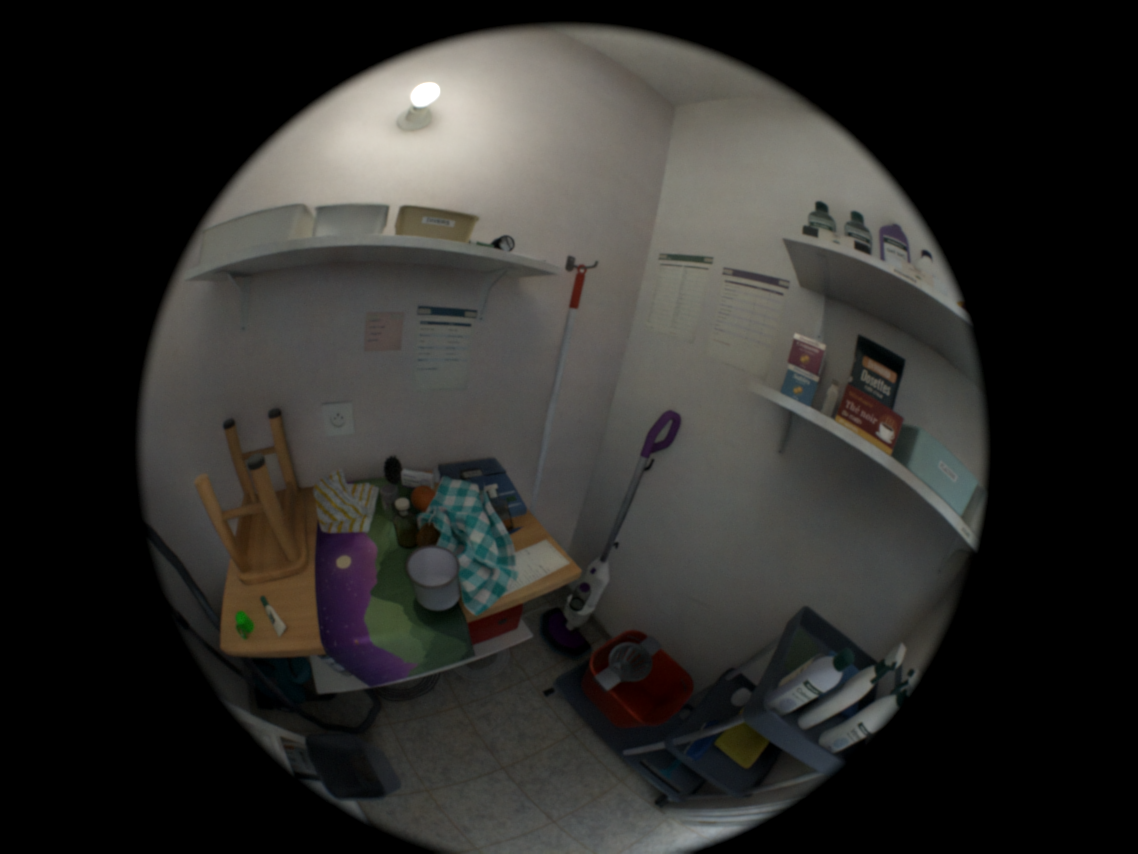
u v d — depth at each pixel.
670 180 0.635
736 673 0.574
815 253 0.271
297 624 0.236
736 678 0.594
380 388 0.557
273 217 0.137
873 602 0.309
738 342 0.636
